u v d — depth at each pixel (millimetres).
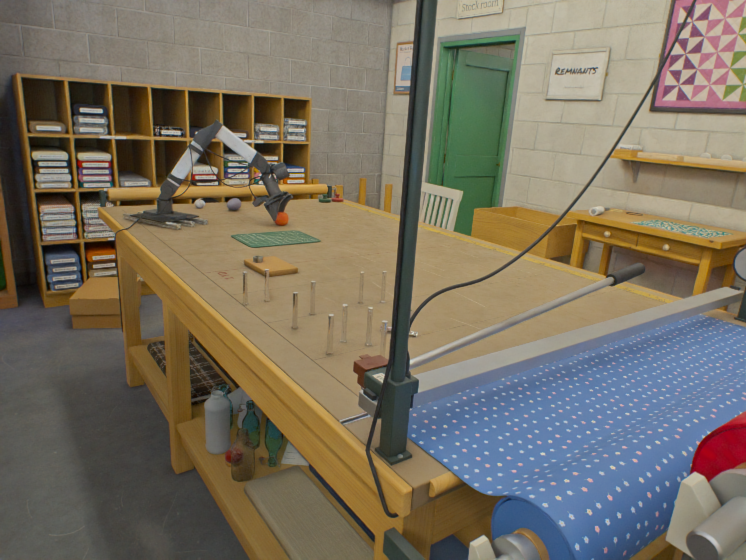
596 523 658
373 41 5223
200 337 1623
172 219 2236
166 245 1928
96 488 2006
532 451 844
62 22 3774
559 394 1032
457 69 4860
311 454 1091
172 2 4135
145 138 3720
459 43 4586
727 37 2961
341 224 2497
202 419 2092
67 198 3965
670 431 841
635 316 1267
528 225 3617
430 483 763
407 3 5055
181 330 1959
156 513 1903
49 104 3850
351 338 1230
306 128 4444
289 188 3119
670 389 1080
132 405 2568
